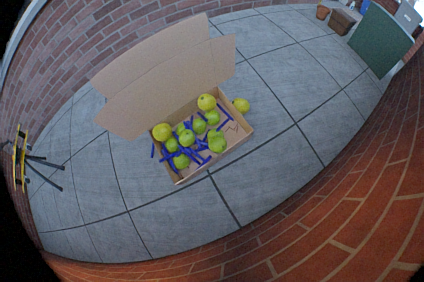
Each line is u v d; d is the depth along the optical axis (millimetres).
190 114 652
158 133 493
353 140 576
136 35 795
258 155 593
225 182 545
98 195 462
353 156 420
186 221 469
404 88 407
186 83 481
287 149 605
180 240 429
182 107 571
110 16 554
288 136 629
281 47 880
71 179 460
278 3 1169
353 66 858
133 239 397
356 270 58
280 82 752
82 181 473
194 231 453
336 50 919
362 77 819
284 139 624
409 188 91
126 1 548
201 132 584
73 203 395
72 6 287
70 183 446
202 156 584
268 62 811
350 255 91
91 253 270
